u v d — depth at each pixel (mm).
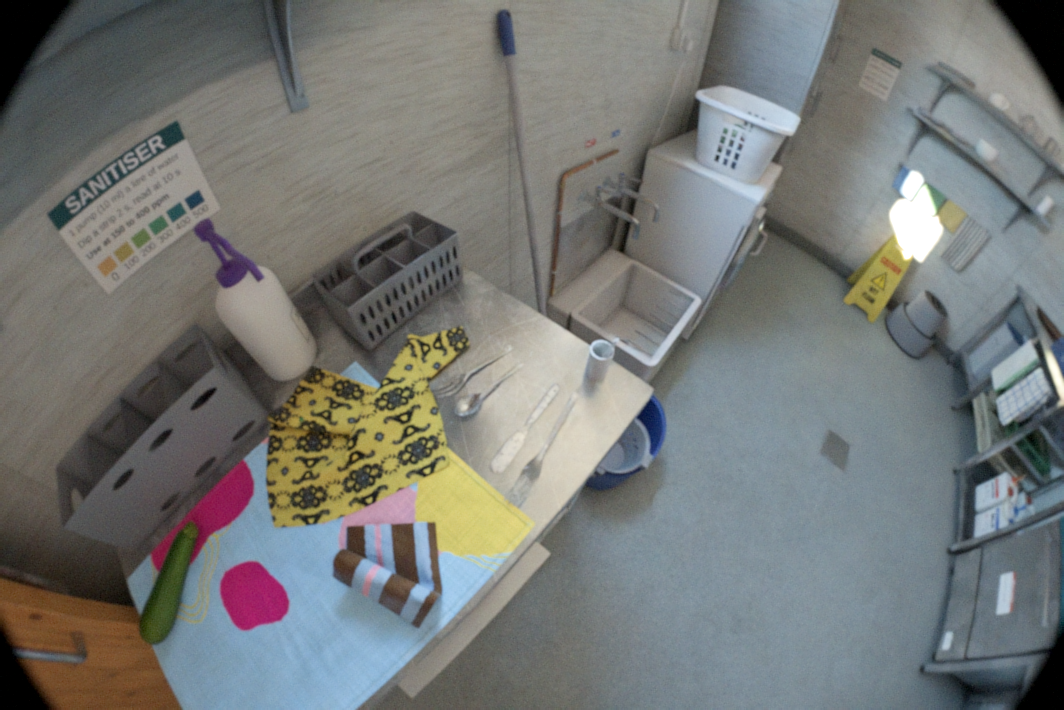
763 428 1499
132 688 315
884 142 1442
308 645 319
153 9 143
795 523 1240
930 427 1489
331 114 432
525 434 498
